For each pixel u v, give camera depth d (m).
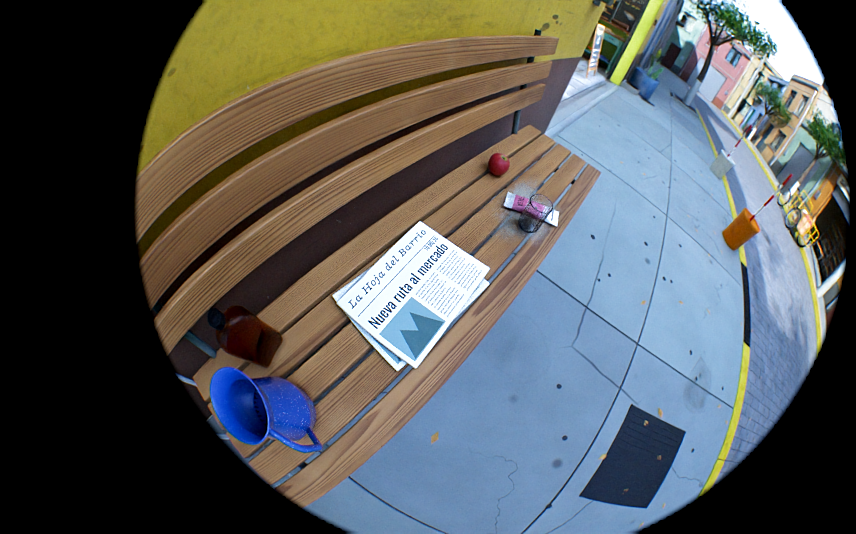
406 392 0.411
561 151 1.082
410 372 0.440
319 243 0.614
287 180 0.342
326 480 0.218
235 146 0.232
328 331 0.437
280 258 0.503
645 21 3.131
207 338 0.319
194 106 0.168
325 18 0.281
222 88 0.202
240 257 0.303
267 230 0.341
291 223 0.386
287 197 0.442
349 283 0.510
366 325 0.458
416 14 0.420
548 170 0.967
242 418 0.164
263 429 0.200
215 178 0.263
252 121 0.240
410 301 0.520
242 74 0.221
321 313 0.454
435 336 0.488
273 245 0.365
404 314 0.498
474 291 0.586
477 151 1.123
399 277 0.547
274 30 0.222
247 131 0.240
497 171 0.837
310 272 0.499
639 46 3.463
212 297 0.256
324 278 0.504
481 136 1.059
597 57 3.711
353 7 0.305
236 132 0.224
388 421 0.360
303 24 0.257
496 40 0.588
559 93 1.538
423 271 0.573
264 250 0.349
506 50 0.649
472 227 0.711
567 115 2.425
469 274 0.600
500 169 0.831
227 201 0.251
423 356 0.454
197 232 0.210
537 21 0.777
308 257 0.600
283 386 0.266
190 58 0.118
